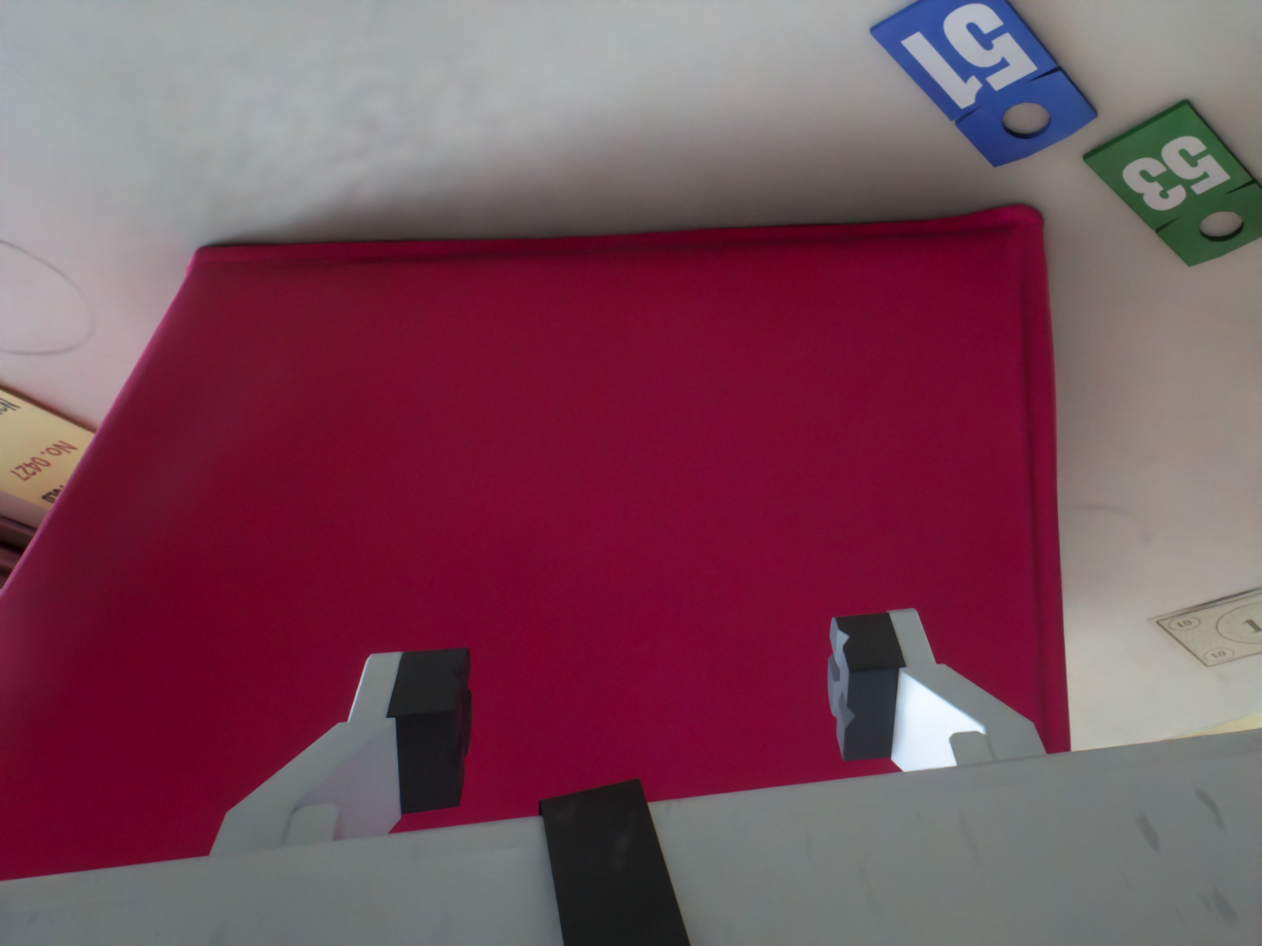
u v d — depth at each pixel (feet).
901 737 0.643
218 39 1.055
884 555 0.930
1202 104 1.113
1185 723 2.158
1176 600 1.819
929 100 1.108
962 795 0.516
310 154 1.154
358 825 0.556
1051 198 1.201
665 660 0.886
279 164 1.163
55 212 1.209
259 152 1.152
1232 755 0.554
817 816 0.498
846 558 0.931
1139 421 1.480
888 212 1.214
